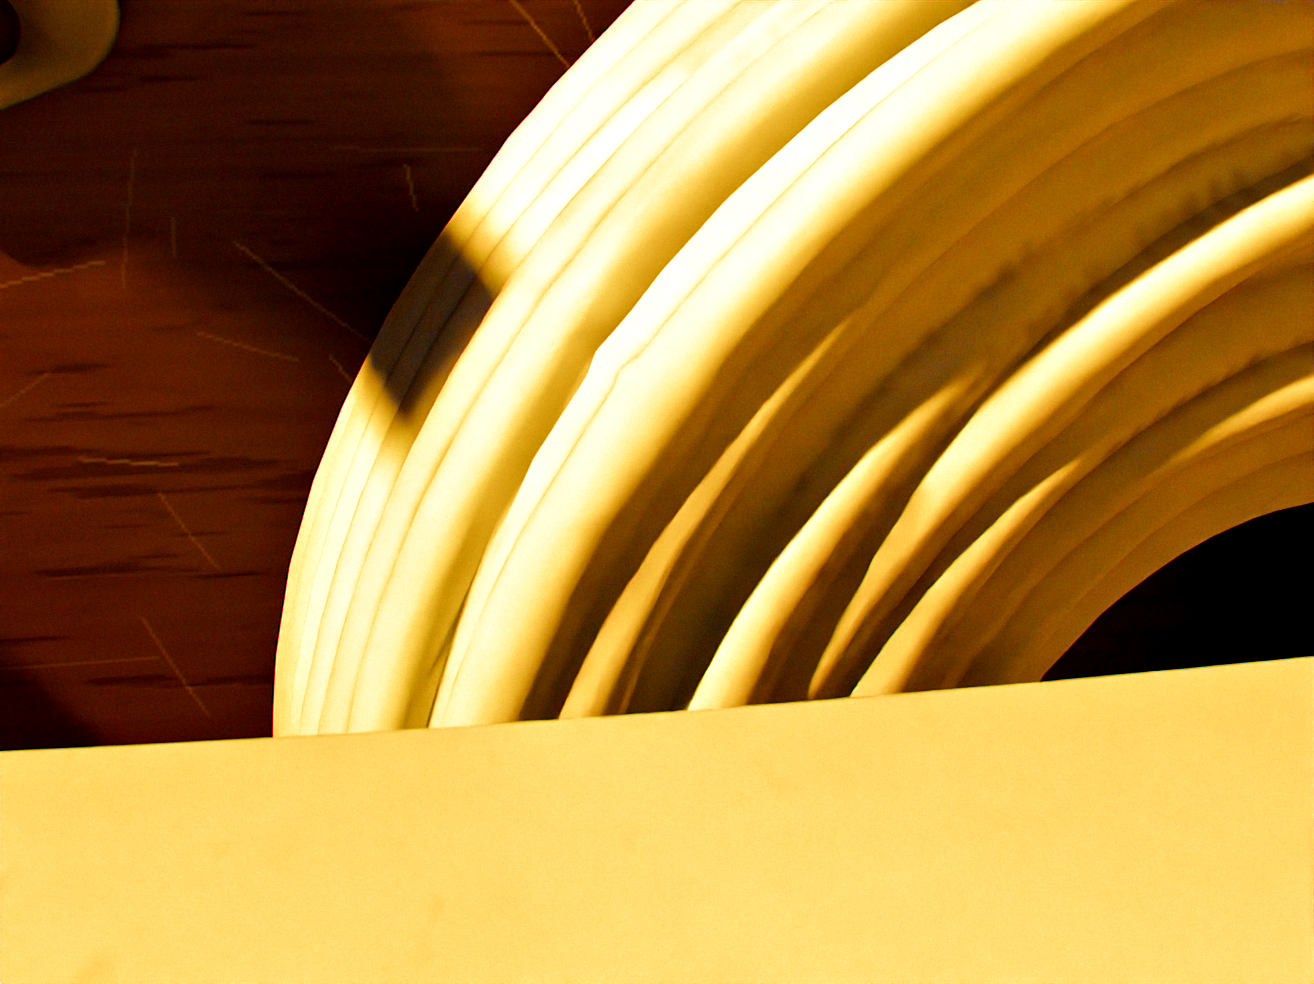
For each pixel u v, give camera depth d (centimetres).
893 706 7.7
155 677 15.5
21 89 12.9
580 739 7.6
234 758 7.6
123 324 14.3
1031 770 6.8
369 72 14.2
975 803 6.5
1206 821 6.1
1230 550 19.1
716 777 7.0
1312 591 19.7
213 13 13.6
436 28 14.2
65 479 14.5
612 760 7.3
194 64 13.7
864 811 6.5
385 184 14.6
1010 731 7.3
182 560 15.2
